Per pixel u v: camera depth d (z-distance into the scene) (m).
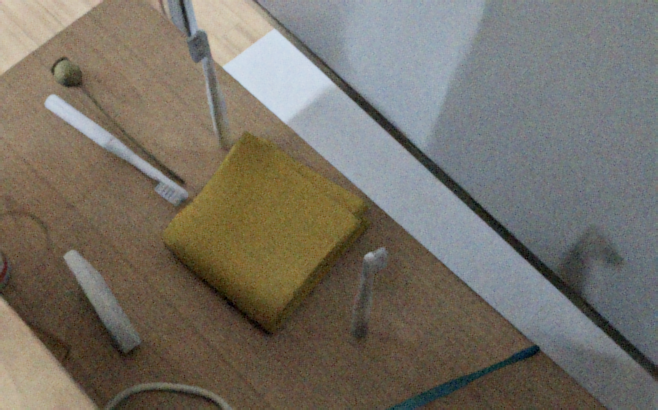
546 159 0.708
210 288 0.765
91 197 0.804
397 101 0.860
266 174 0.791
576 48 0.583
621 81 0.568
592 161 0.657
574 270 0.798
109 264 0.774
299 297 0.750
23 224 0.791
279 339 0.745
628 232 0.682
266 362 0.735
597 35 0.557
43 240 0.784
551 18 0.583
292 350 0.740
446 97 0.774
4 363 0.391
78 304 0.757
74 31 0.889
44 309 0.754
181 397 0.721
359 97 0.973
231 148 0.829
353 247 0.784
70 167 0.818
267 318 0.729
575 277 0.806
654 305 0.725
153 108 0.848
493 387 0.728
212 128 0.839
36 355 0.392
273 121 0.843
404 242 0.787
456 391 0.726
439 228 1.517
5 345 0.394
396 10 0.742
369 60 0.849
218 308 0.756
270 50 1.684
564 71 0.610
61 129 0.836
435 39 0.722
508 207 0.820
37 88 0.857
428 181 1.559
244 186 0.787
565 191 0.718
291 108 1.625
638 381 1.399
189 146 0.829
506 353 0.741
